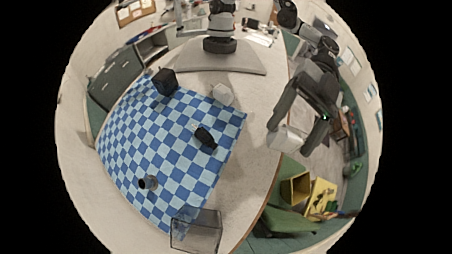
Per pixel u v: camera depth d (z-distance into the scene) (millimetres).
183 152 215
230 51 349
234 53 363
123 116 241
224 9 186
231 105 270
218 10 187
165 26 924
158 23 1002
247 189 189
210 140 208
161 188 178
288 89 116
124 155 195
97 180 107
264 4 1079
